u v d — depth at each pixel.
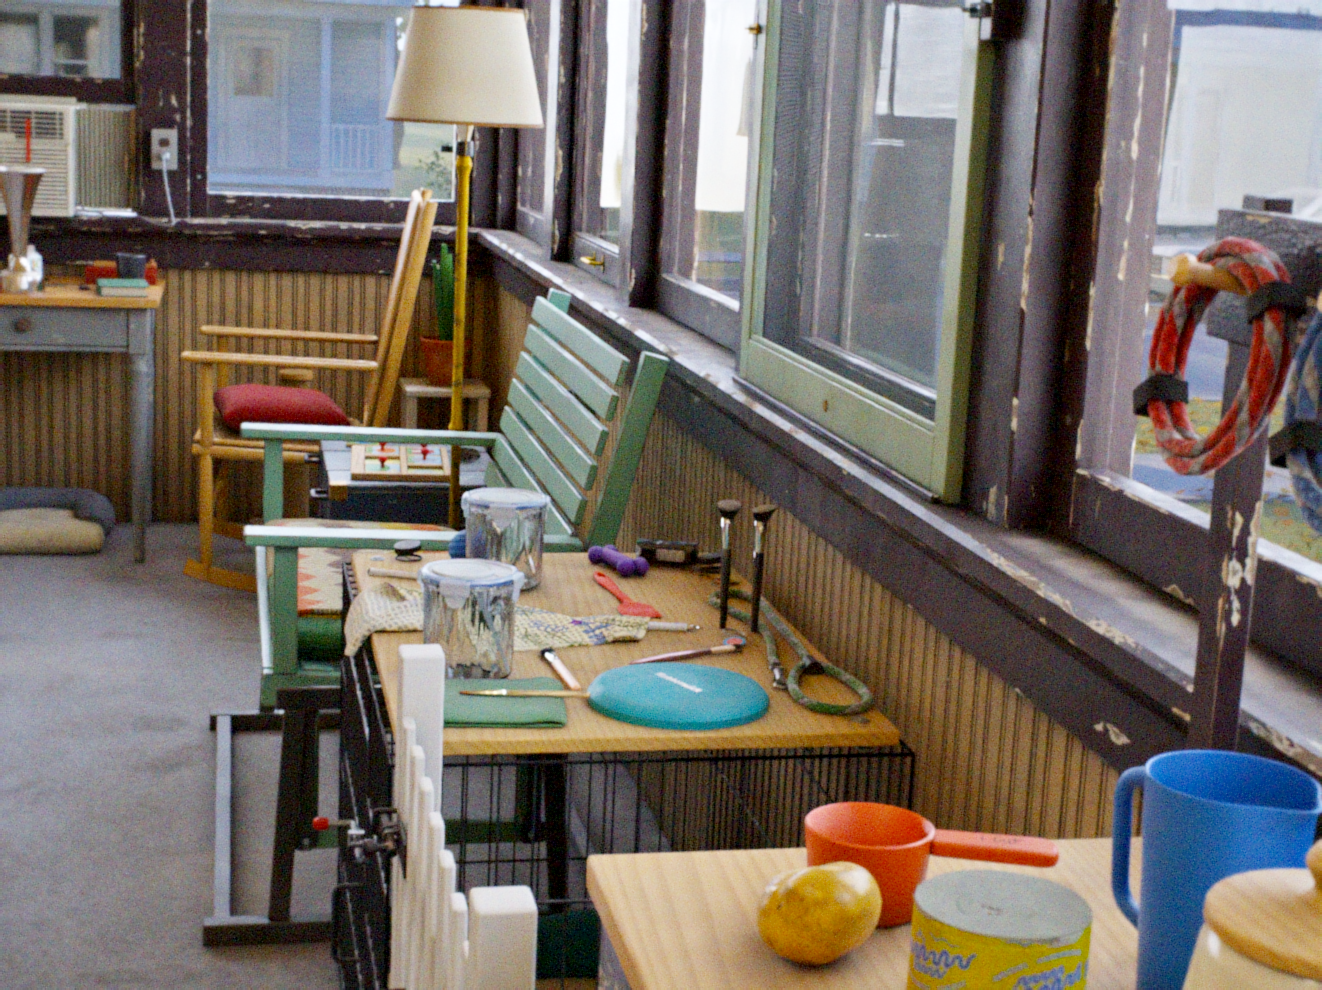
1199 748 1.469
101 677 4.567
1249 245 1.289
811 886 1.241
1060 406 2.107
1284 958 0.924
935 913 1.125
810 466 2.621
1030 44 2.058
